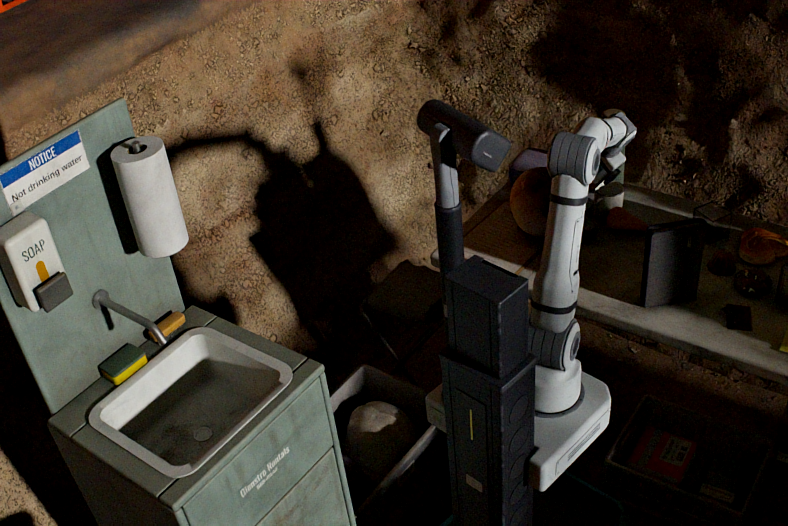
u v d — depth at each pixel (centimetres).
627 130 195.4
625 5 292.7
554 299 175.1
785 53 264.2
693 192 298.0
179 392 194.2
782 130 275.5
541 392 185.1
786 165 277.9
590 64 315.1
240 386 194.9
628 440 260.8
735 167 287.5
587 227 235.0
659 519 244.8
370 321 279.7
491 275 157.3
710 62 280.9
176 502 155.5
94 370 184.6
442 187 161.3
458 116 156.0
